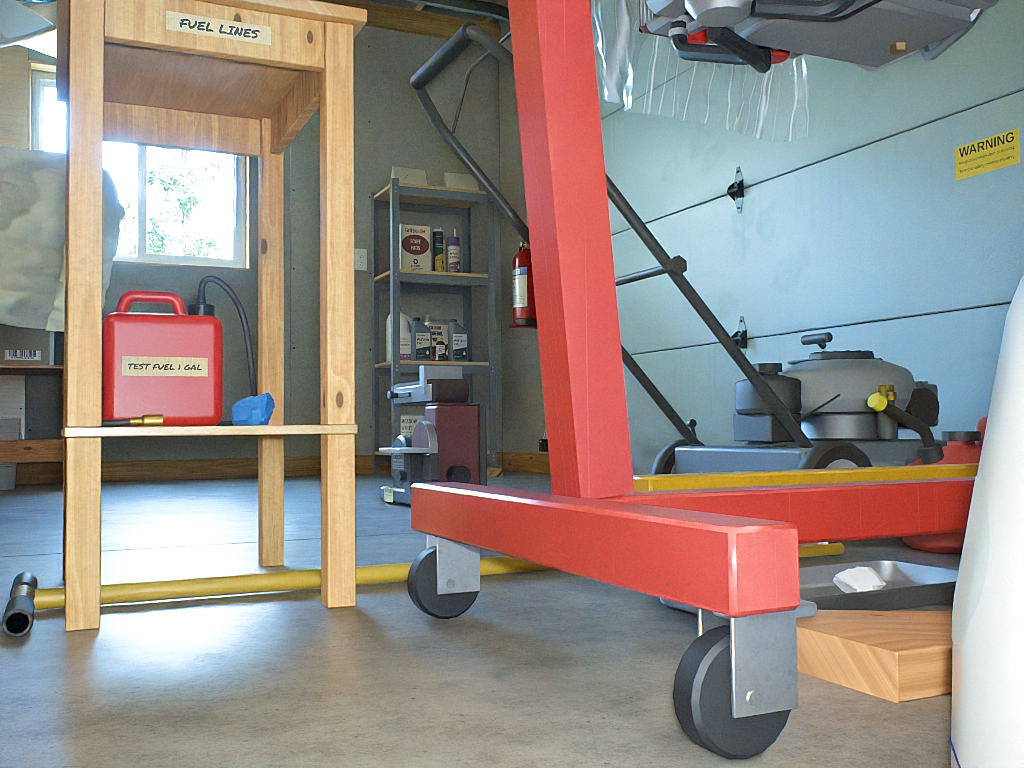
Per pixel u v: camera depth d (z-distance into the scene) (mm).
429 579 1207
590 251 971
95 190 1201
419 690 886
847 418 2295
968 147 2693
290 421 5099
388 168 5381
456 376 2969
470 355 5505
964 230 2704
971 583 565
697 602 695
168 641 1106
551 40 962
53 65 4699
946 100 2761
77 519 1177
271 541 1716
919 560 1694
